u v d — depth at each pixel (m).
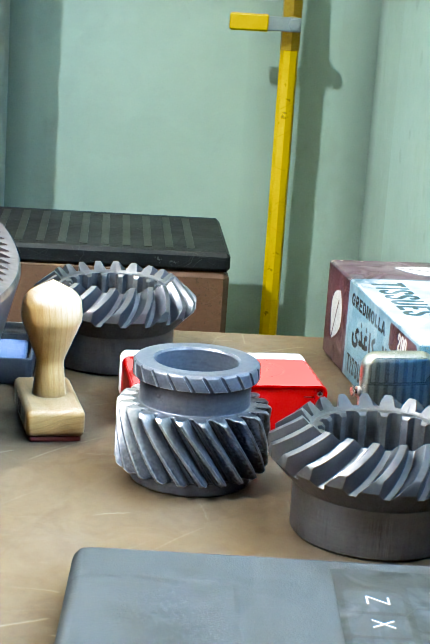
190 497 0.715
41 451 0.763
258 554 0.655
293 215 1.831
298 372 0.834
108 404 0.845
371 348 0.870
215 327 1.572
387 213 1.670
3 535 0.656
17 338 0.914
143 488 0.722
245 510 0.703
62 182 1.805
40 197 1.808
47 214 1.692
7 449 0.762
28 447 0.767
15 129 1.786
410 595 0.570
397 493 0.639
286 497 0.723
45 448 0.768
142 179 1.810
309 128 1.805
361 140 1.813
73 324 0.782
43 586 0.609
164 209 1.820
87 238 1.579
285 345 0.991
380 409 0.709
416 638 0.535
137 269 0.951
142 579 0.568
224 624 0.536
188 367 0.750
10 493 0.705
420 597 0.569
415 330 0.806
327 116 1.803
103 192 1.811
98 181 1.807
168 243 1.581
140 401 0.725
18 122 1.784
